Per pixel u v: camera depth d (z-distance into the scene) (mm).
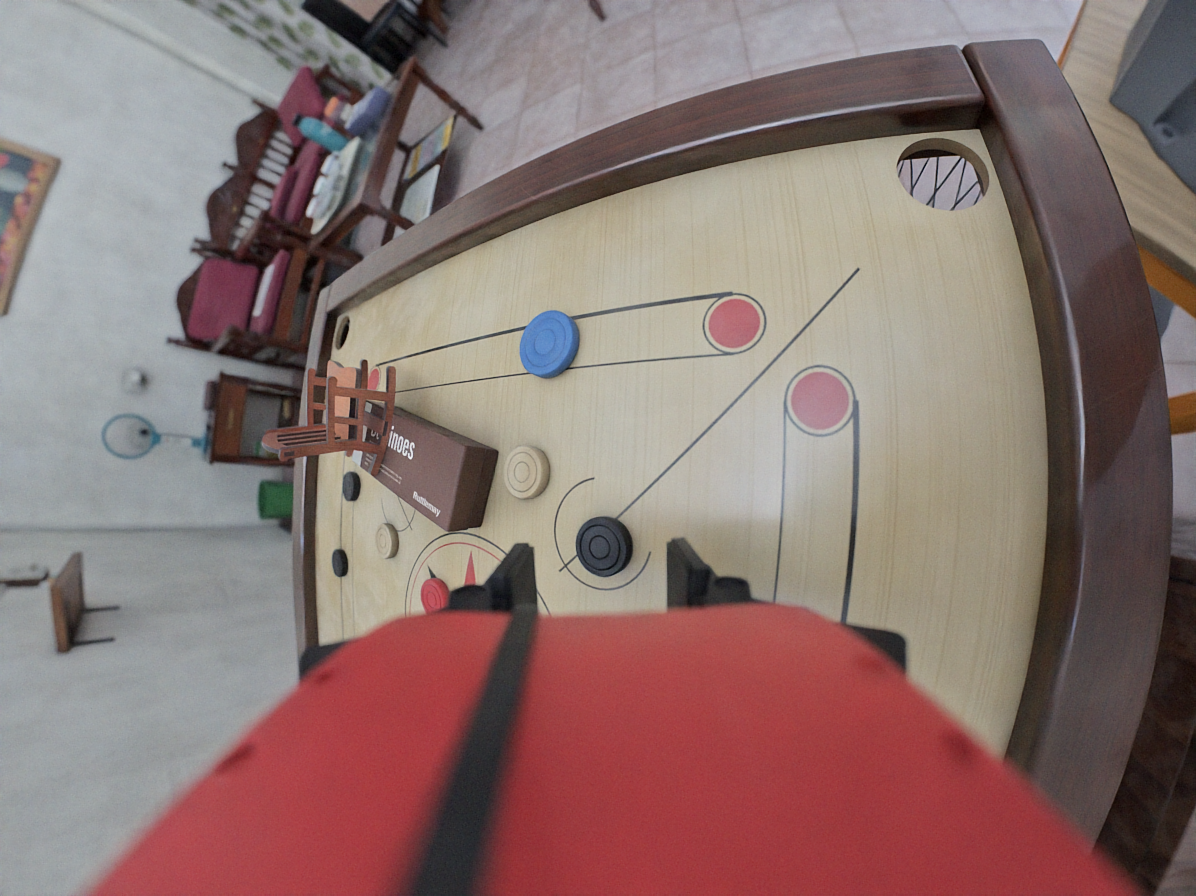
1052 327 89
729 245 172
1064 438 86
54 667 342
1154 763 87
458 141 1495
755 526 157
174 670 507
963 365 116
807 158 152
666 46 941
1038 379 99
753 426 161
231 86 1370
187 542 1302
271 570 1234
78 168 834
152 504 1339
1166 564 56
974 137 109
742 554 158
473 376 258
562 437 214
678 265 186
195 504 1541
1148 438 64
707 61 860
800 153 154
